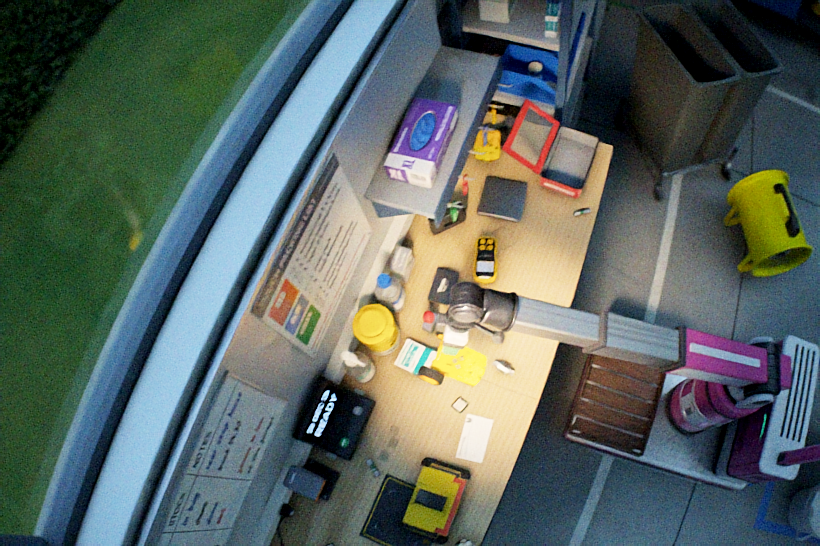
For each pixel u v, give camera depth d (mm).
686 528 1911
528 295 1567
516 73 1778
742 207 2128
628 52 2880
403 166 1342
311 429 1423
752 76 1682
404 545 1365
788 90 2579
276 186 1077
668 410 1872
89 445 903
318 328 1398
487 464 1411
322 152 1142
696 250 2361
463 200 1724
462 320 1135
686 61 2038
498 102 2053
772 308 2167
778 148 2457
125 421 949
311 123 1123
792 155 2423
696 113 1903
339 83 1154
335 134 1154
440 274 1626
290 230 1116
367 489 1446
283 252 1112
